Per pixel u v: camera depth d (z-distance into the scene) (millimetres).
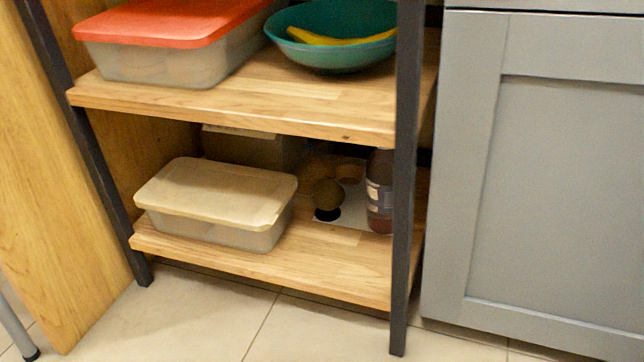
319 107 641
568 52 503
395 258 695
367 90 676
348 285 795
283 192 869
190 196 881
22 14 670
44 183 778
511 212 653
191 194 885
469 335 862
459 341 853
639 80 495
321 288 800
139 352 874
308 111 634
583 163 577
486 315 775
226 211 833
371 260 839
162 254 909
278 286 985
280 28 769
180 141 1106
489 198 652
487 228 683
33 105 738
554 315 734
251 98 677
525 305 743
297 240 893
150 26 696
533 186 618
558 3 480
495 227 677
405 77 526
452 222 688
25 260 766
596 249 640
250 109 649
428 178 1030
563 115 552
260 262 851
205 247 892
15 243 744
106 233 926
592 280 672
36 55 730
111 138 901
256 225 803
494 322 778
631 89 510
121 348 884
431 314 820
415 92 533
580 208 613
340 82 704
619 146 550
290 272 827
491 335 859
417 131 585
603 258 645
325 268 830
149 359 861
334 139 611
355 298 784
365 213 945
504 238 683
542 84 539
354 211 952
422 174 1043
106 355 873
